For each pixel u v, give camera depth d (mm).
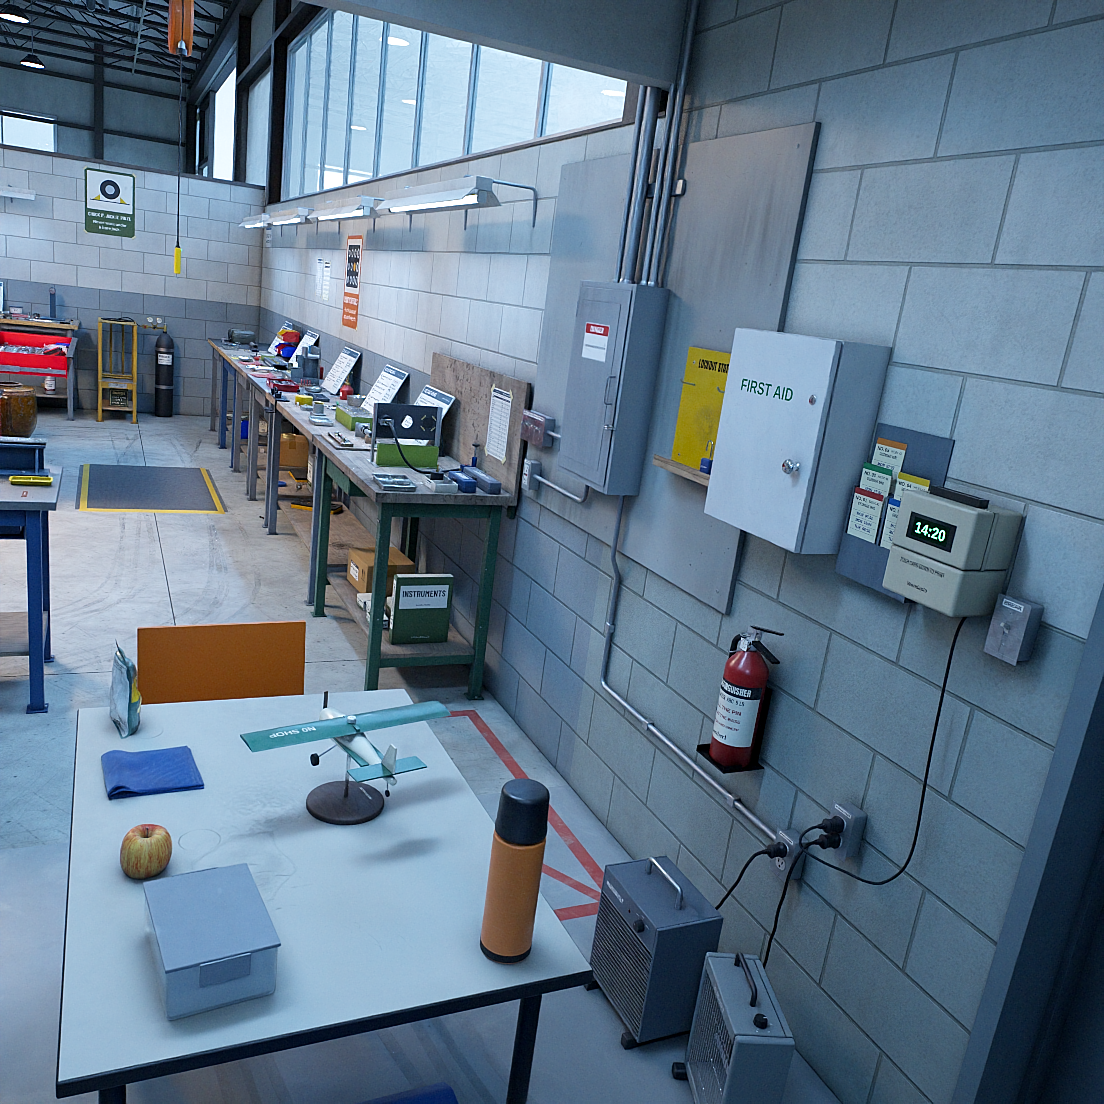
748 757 2358
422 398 4625
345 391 5936
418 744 1972
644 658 2912
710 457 2492
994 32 1766
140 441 8444
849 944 2111
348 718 1664
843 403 1988
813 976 2218
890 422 2000
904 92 1964
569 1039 2219
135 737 1855
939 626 1883
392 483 3658
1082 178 1607
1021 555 1714
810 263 2226
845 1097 2122
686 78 2634
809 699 2230
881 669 2023
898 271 1979
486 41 2481
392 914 1434
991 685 1772
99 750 1791
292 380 6430
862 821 2057
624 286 2760
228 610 4653
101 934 1315
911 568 1794
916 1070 1937
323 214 5445
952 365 1853
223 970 1188
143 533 5733
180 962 1170
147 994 1220
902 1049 1971
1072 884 1711
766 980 2009
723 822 2541
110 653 3994
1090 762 1621
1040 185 1679
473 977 1324
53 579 4772
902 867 1926
